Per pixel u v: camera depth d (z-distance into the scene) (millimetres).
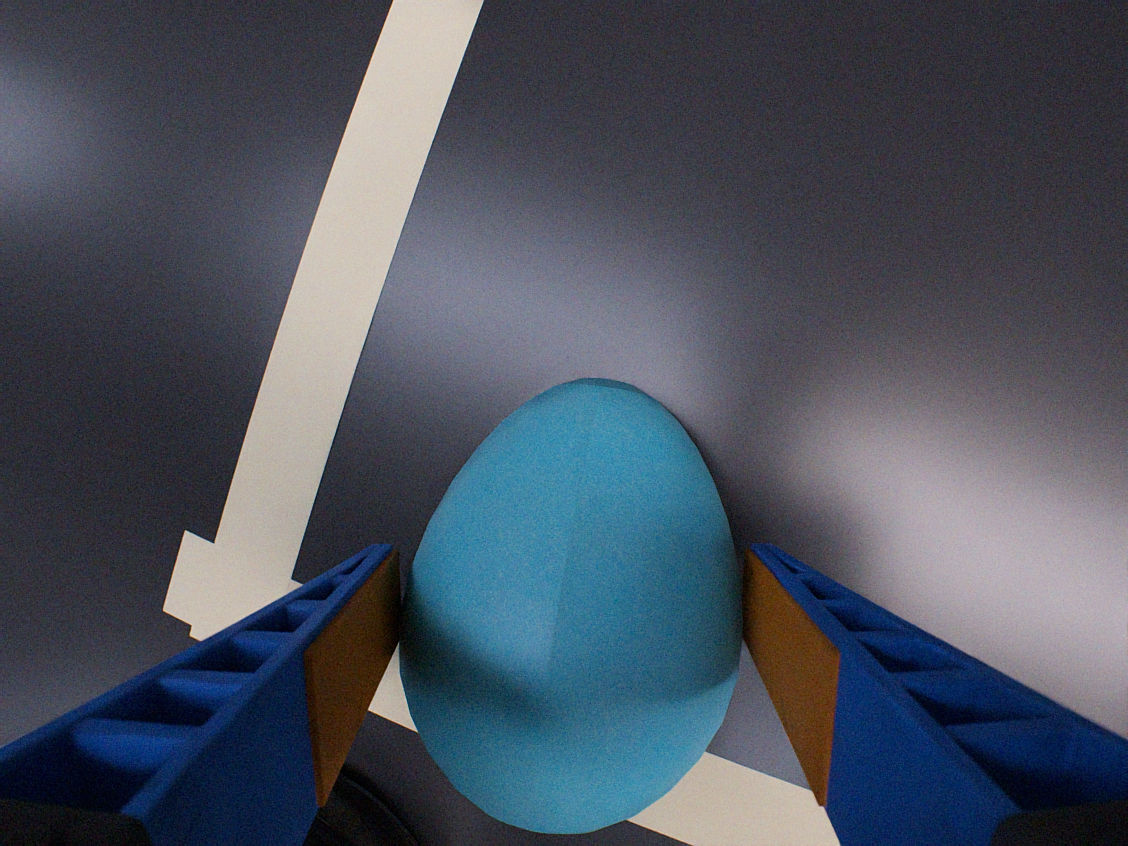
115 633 200
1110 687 159
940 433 166
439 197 185
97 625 201
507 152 182
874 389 168
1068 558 161
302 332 190
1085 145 160
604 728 120
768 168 172
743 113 173
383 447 187
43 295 204
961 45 164
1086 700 160
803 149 171
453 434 184
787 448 171
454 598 128
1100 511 160
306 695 97
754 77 172
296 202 191
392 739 187
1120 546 159
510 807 129
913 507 167
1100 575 159
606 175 178
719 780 174
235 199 194
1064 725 70
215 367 195
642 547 125
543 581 123
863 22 168
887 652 97
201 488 195
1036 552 162
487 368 183
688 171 175
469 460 146
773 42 172
